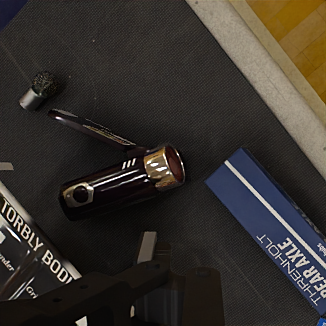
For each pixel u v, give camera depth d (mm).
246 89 366
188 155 385
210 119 376
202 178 385
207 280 136
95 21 386
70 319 107
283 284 383
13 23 402
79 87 397
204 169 384
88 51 391
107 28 384
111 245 412
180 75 376
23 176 422
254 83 368
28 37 401
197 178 386
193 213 391
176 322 142
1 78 412
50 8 393
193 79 375
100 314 124
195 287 131
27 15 398
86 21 387
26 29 400
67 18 391
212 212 387
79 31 390
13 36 404
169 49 375
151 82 383
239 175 345
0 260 316
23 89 409
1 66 410
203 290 129
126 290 125
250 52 366
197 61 372
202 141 380
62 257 290
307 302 381
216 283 134
